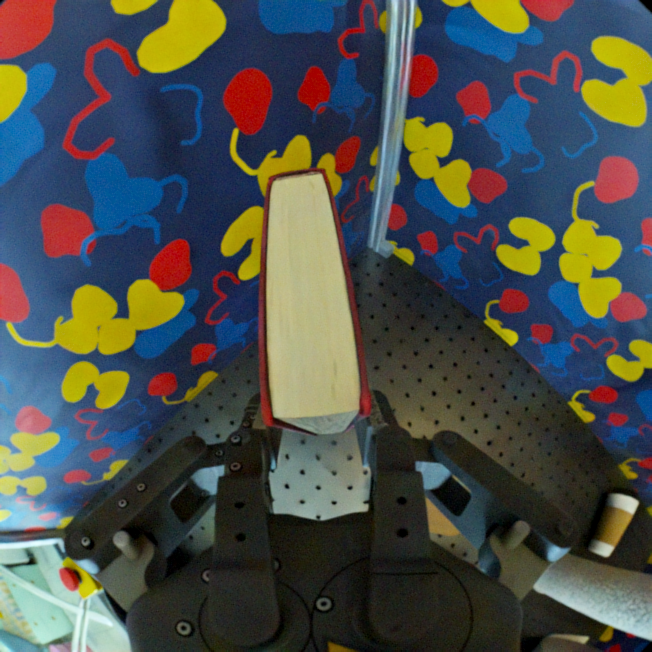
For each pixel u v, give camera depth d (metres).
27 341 0.098
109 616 0.139
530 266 0.216
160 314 0.190
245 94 0.116
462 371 0.304
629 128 0.051
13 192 0.052
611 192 0.098
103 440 0.210
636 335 0.131
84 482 0.212
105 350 0.162
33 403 0.117
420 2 0.087
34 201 0.066
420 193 0.271
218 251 0.197
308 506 0.248
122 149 0.090
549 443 0.246
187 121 0.106
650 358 0.120
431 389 0.298
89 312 0.133
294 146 0.174
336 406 0.087
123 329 0.167
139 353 0.195
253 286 0.263
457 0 0.068
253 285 0.262
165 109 0.091
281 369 0.094
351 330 0.099
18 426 0.107
